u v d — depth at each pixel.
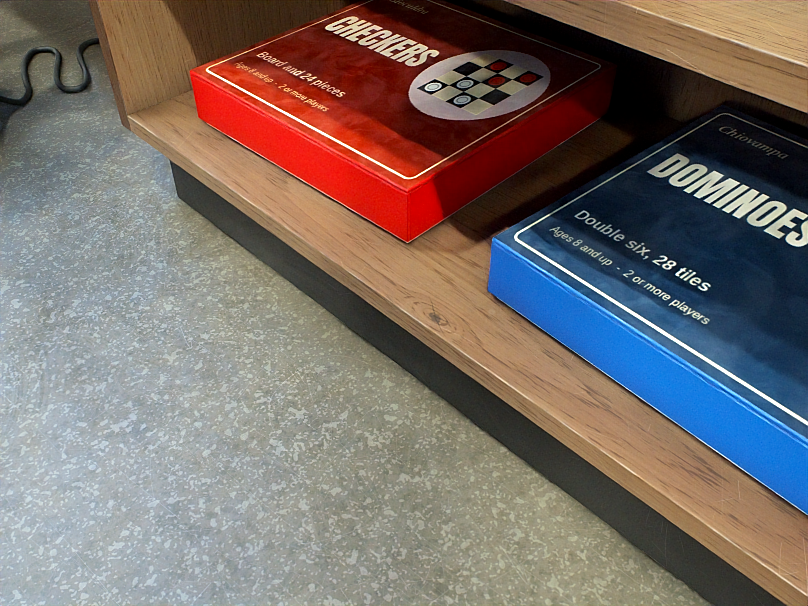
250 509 0.583
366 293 0.604
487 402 0.610
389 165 0.615
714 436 0.472
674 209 0.571
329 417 0.644
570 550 0.557
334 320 0.726
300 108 0.680
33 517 0.580
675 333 0.481
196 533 0.569
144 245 0.808
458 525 0.572
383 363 0.687
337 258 0.620
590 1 0.359
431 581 0.541
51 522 0.577
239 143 0.743
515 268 0.545
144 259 0.791
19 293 0.756
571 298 0.515
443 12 0.819
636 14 0.345
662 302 0.500
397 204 0.608
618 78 0.791
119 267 0.783
